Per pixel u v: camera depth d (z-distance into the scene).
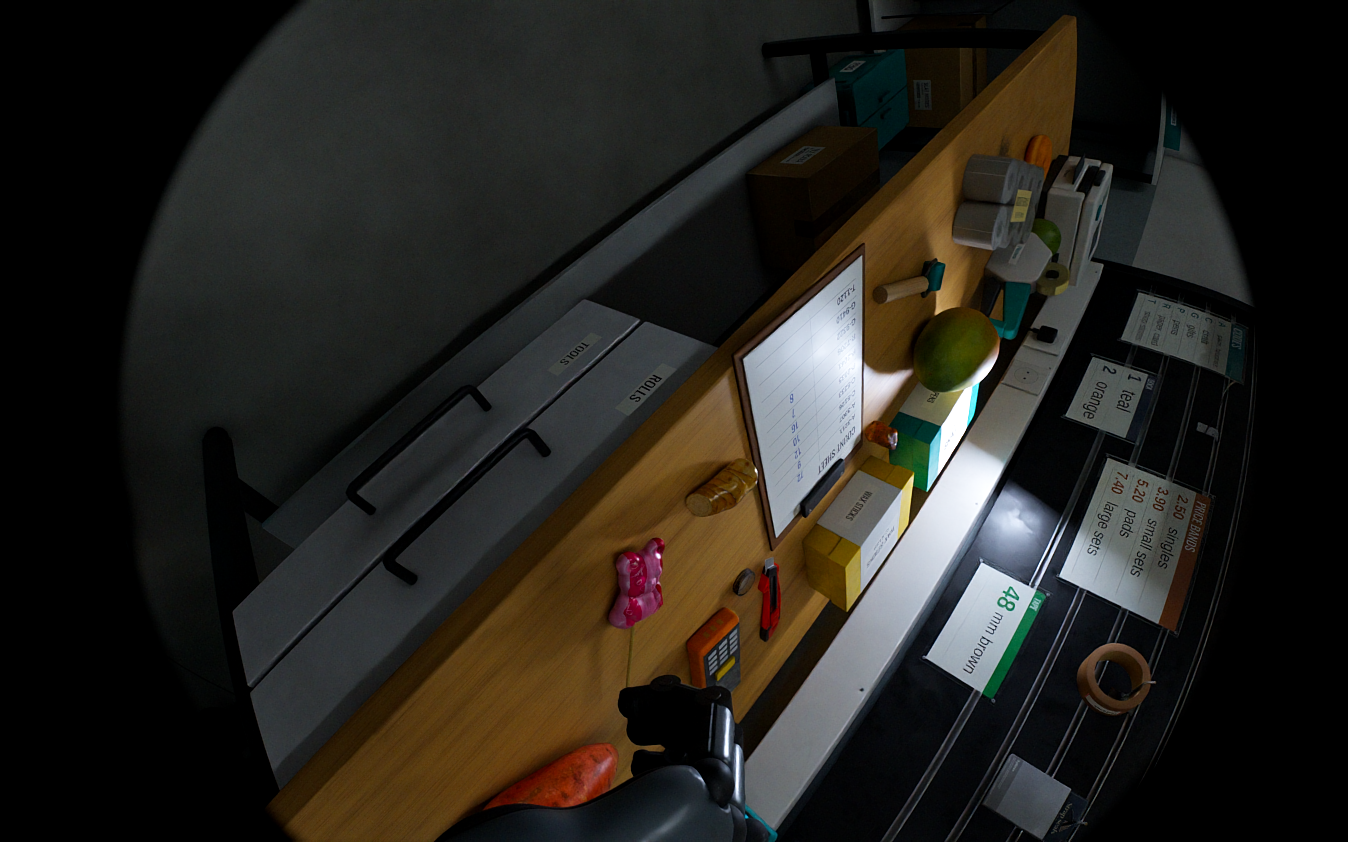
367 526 0.482
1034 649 0.763
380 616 0.402
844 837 0.678
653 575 0.443
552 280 1.044
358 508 0.505
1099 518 0.860
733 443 0.506
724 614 0.613
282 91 0.740
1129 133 1.634
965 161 0.678
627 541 0.441
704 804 0.158
